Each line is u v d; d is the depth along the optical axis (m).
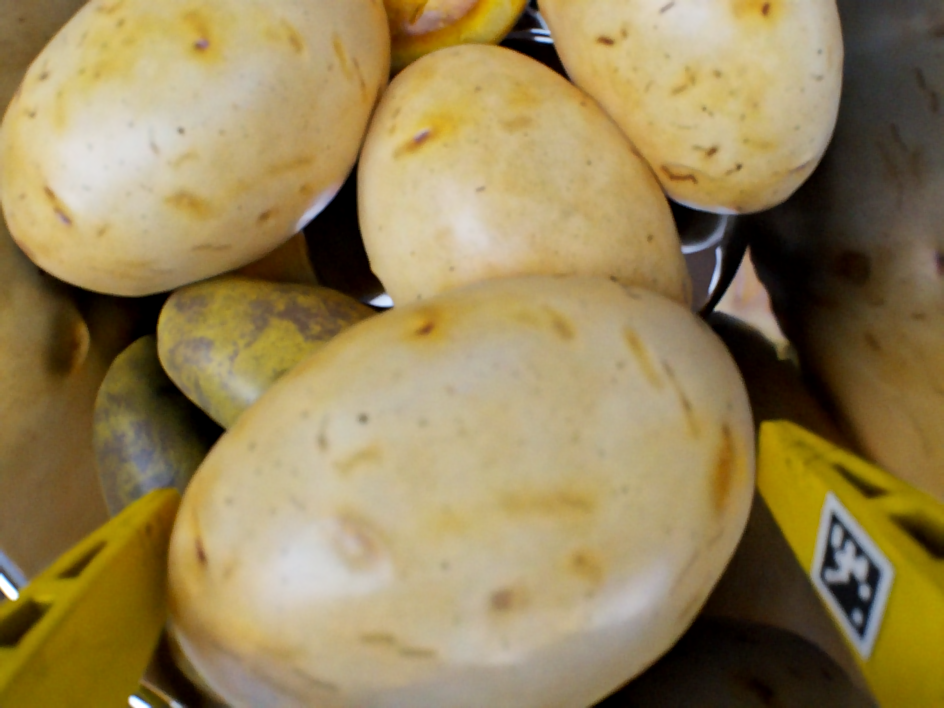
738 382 0.097
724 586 0.125
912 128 0.143
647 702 0.105
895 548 0.059
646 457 0.076
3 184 0.106
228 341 0.135
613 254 0.129
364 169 0.140
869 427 0.132
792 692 0.095
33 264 0.136
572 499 0.071
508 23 0.168
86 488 0.122
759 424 0.155
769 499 0.091
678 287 0.139
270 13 0.110
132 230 0.109
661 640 0.084
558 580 0.070
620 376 0.079
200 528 0.076
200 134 0.106
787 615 0.111
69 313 0.141
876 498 0.068
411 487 0.068
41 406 0.125
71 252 0.110
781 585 0.118
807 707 0.091
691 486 0.080
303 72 0.116
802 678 0.096
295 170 0.124
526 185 0.125
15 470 0.112
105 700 0.068
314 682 0.069
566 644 0.072
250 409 0.086
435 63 0.135
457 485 0.068
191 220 0.114
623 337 0.083
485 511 0.068
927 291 0.135
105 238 0.108
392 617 0.066
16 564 0.098
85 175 0.102
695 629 0.118
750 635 0.111
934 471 0.113
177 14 0.103
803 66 0.120
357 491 0.068
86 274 0.115
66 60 0.101
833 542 0.071
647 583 0.076
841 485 0.072
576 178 0.127
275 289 0.145
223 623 0.070
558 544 0.070
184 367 0.137
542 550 0.069
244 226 0.124
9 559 0.098
